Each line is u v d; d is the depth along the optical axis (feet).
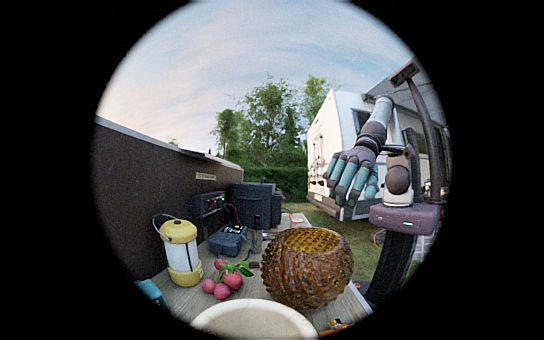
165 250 0.530
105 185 0.292
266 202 1.940
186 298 0.393
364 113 5.657
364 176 0.473
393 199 1.108
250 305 0.282
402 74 0.893
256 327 0.233
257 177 18.530
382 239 3.778
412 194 0.872
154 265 0.493
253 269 0.877
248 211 1.948
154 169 0.685
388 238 1.246
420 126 5.238
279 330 0.210
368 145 0.676
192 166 1.184
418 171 1.011
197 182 1.273
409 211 0.743
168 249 0.522
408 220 0.713
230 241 1.117
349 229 6.378
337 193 0.531
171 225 0.603
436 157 0.694
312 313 0.378
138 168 0.539
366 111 5.625
